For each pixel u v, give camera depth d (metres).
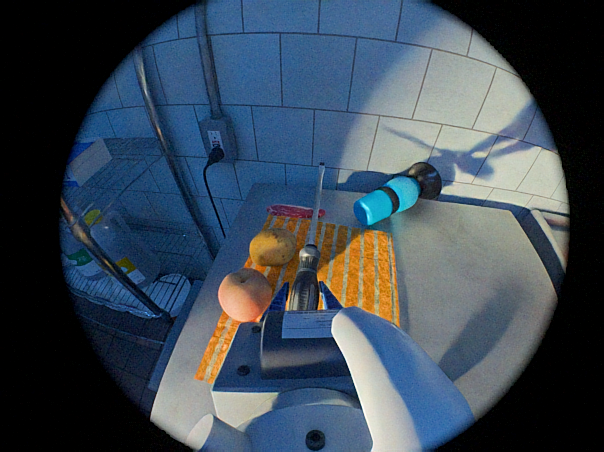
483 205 0.652
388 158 0.582
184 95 0.507
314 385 0.092
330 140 0.563
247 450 0.057
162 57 0.440
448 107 0.469
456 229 0.524
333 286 0.399
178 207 0.800
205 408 0.260
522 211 0.646
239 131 0.568
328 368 0.096
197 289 0.481
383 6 0.349
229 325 0.341
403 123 0.511
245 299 0.300
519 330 0.345
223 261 0.430
